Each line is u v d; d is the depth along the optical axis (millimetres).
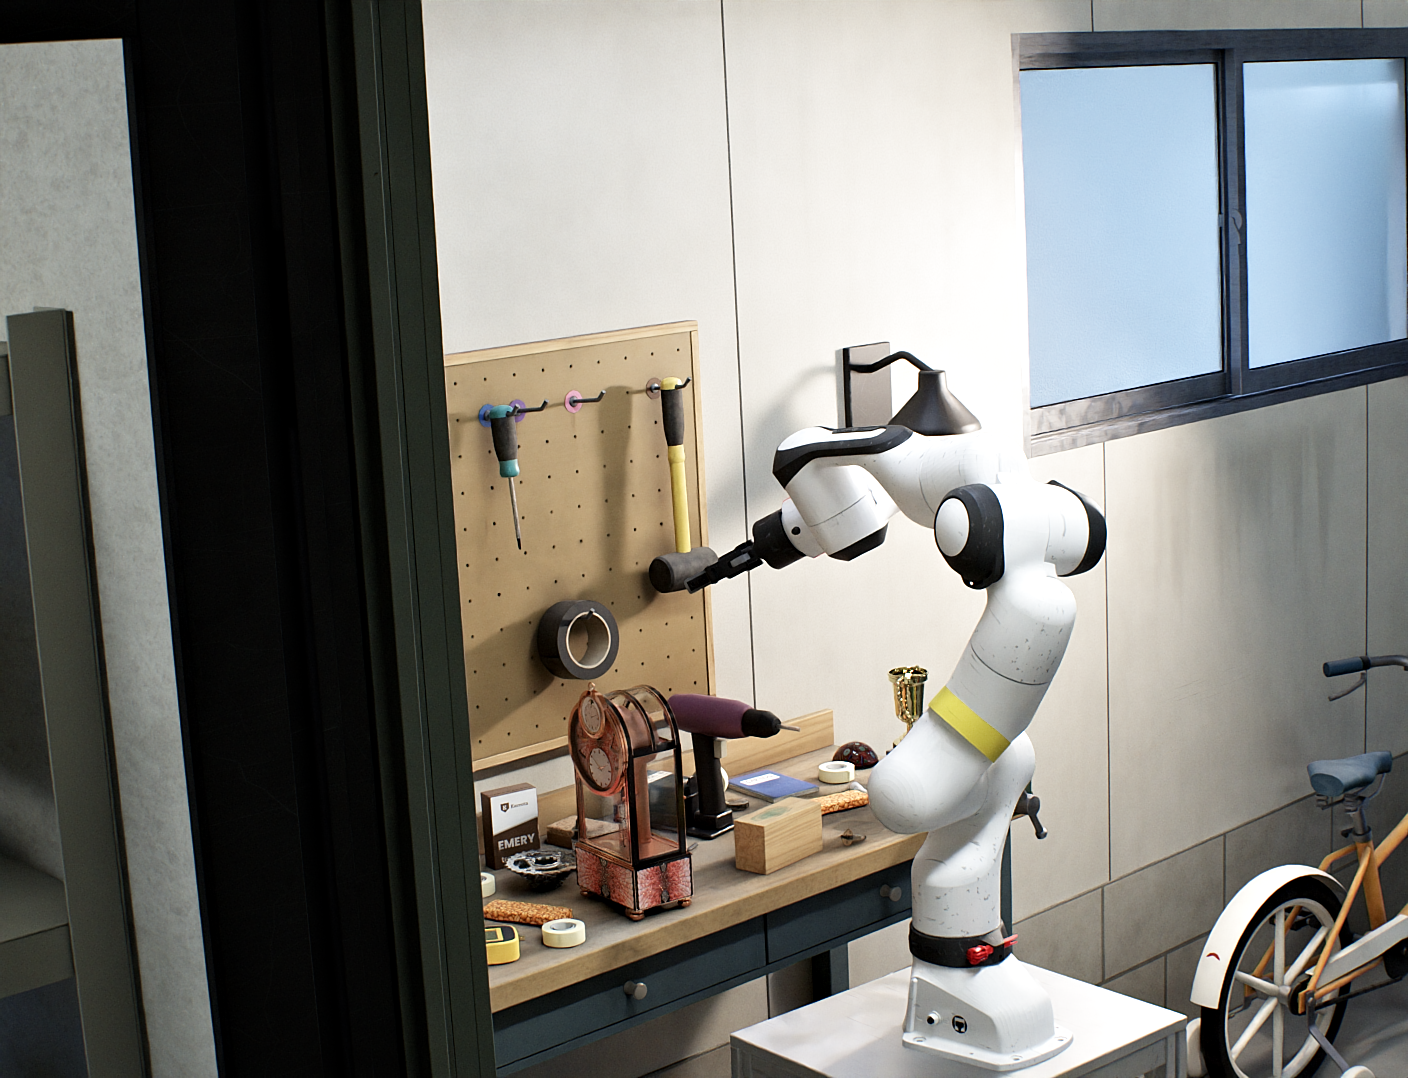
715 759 3468
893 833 3438
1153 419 4446
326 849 1163
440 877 1219
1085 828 4434
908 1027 2941
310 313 1131
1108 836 4486
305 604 1140
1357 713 5058
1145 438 4434
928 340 3995
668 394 3514
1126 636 4457
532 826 3381
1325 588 4917
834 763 3733
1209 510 4600
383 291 1145
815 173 3773
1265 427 4704
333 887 1164
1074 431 4343
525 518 3415
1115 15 4251
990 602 2783
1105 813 4472
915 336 3972
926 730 2841
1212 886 4736
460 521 3336
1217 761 4710
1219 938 4213
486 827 3360
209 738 1089
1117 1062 2888
